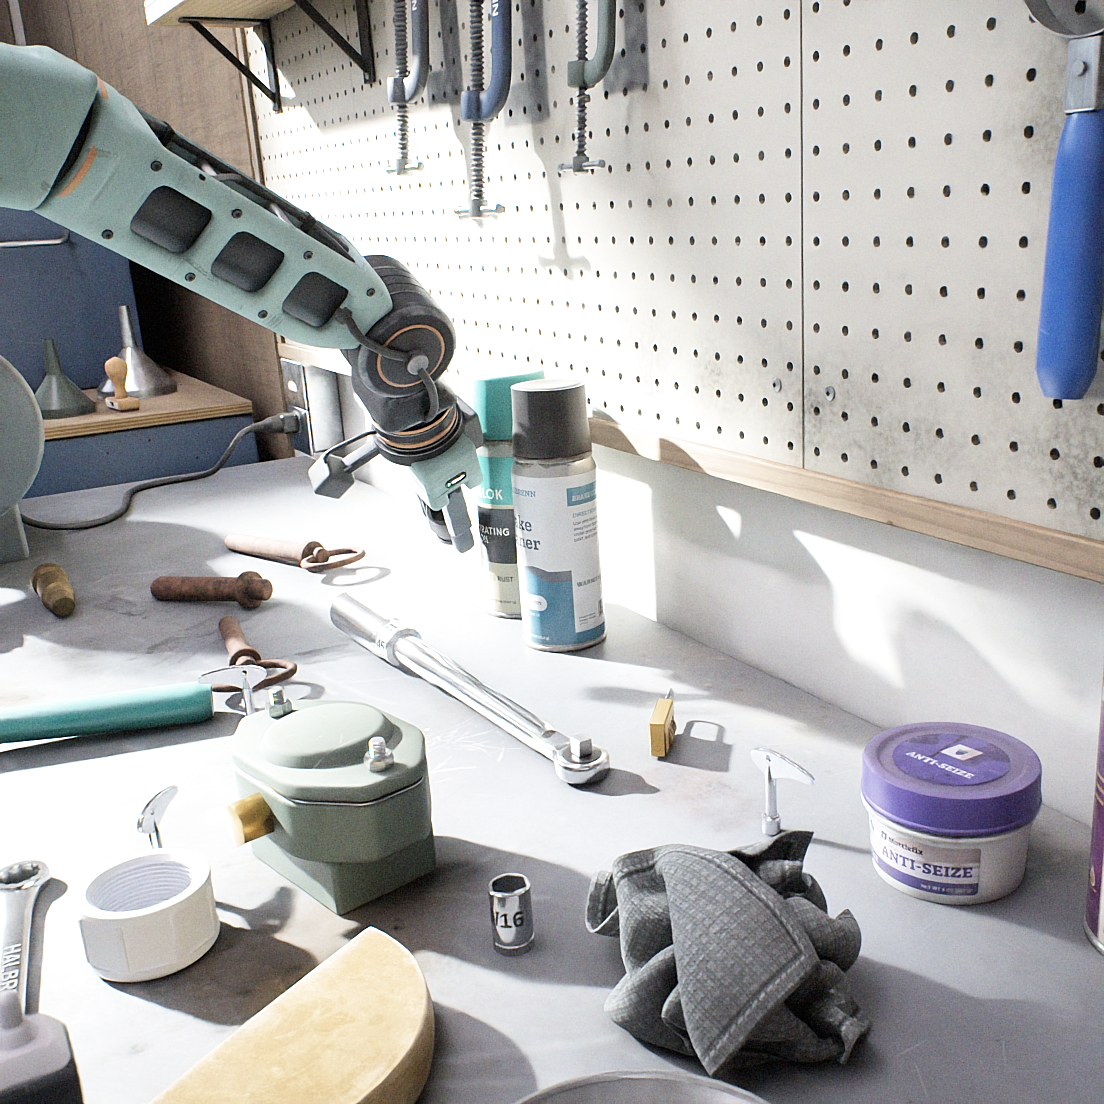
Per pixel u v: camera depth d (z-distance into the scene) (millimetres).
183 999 529
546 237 978
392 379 806
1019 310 593
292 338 750
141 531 1331
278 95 1465
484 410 943
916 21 612
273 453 1871
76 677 911
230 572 1160
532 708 814
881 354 680
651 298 866
